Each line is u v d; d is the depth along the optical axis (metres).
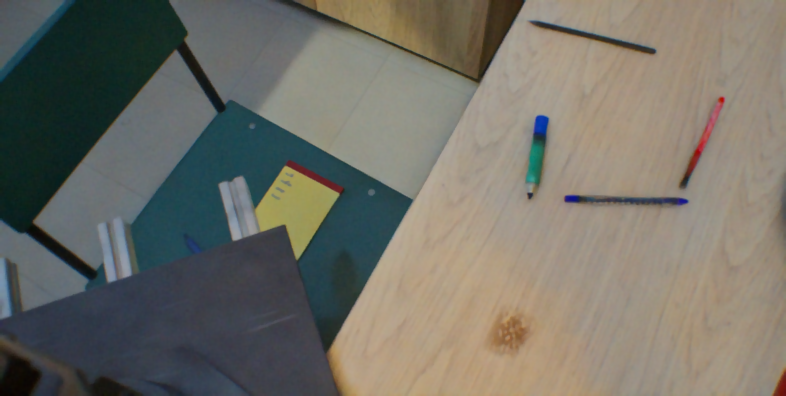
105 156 1.653
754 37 0.875
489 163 0.802
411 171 1.622
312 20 1.810
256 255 0.721
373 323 0.727
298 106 1.700
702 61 0.859
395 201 1.092
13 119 0.800
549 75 0.851
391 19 1.580
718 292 0.733
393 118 1.682
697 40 0.873
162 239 1.071
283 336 0.685
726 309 0.725
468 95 1.706
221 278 0.711
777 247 0.753
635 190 0.785
